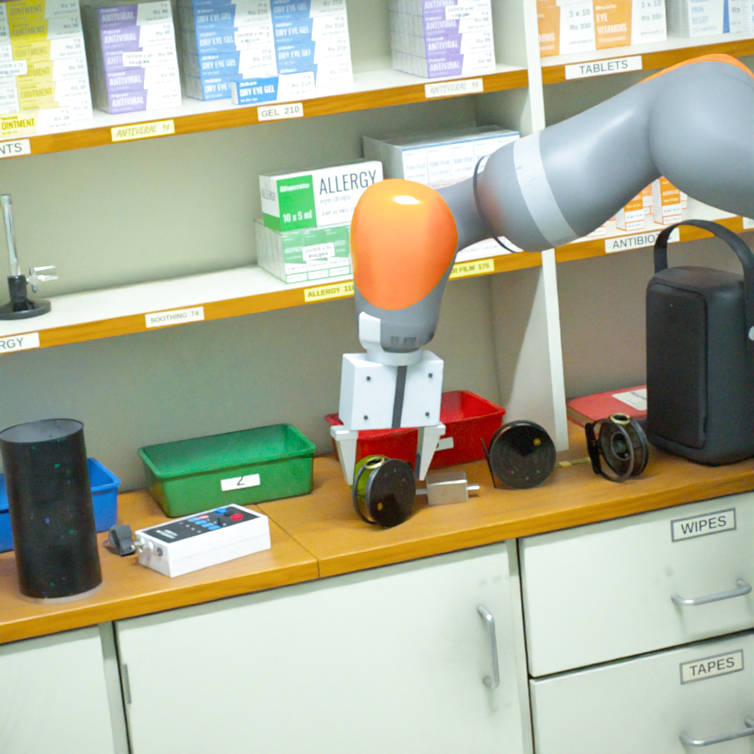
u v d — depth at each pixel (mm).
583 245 3039
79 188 2995
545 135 2632
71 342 2827
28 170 2967
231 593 2710
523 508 2858
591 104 3221
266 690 2763
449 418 3197
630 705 2942
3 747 2663
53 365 3031
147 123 2803
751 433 2934
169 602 2685
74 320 2843
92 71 2969
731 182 2511
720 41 3057
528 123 2990
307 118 3082
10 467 2643
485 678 2858
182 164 3036
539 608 2868
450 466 3069
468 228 2781
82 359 3043
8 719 2658
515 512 2846
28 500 2640
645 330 3323
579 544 2869
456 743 2867
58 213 2992
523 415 3182
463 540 2800
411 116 3132
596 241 3044
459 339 3225
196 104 2913
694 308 2913
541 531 2835
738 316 2893
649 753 2967
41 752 2680
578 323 3283
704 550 2933
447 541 2793
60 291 3014
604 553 2884
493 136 2981
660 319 2979
